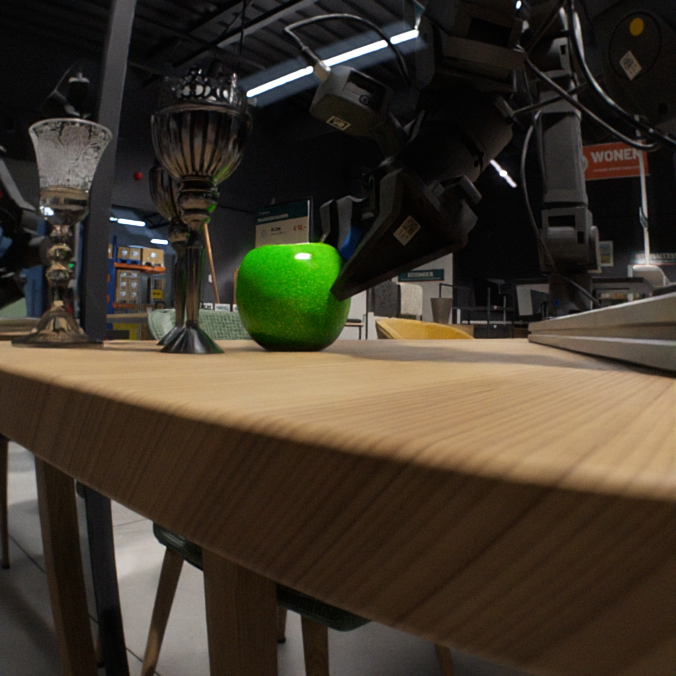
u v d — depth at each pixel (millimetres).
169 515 100
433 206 304
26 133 600
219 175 287
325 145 9690
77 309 676
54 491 648
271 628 553
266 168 8569
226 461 88
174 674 1024
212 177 287
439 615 62
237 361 224
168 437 99
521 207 12360
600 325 300
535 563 54
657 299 189
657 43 173
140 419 106
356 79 336
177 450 97
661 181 10123
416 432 73
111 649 690
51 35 607
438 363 233
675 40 164
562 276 662
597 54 4789
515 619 55
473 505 60
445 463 63
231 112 271
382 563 68
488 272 12976
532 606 54
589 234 648
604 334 310
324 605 576
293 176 9064
